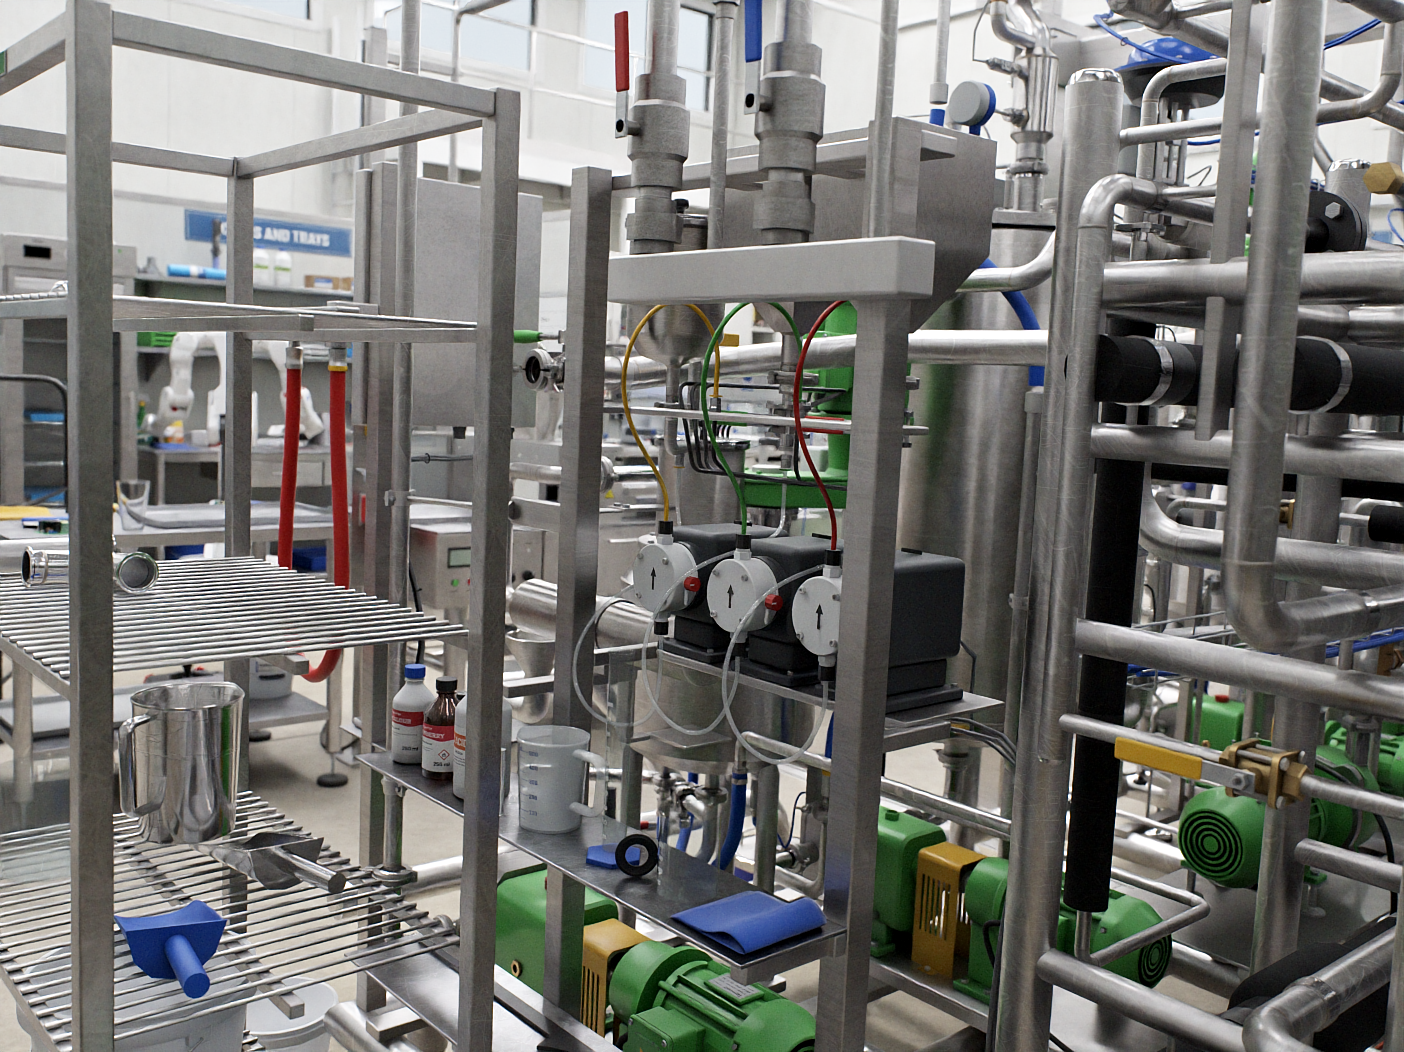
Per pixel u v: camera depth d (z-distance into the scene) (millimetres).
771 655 1623
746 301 1301
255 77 11367
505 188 1343
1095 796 1636
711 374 2179
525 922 2040
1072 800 1662
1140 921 2092
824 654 1457
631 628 1960
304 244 7611
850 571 1348
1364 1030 1532
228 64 1157
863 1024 1403
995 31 2466
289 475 2175
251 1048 1956
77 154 1074
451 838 3805
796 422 1379
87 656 1123
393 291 2125
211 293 7292
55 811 3875
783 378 1737
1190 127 1418
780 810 3248
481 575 1381
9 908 3186
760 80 1228
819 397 2301
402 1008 2220
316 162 1691
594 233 1685
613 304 8737
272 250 7493
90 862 1144
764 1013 1695
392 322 1373
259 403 7542
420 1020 2190
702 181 1584
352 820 3917
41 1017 1274
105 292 1100
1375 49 9688
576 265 1695
